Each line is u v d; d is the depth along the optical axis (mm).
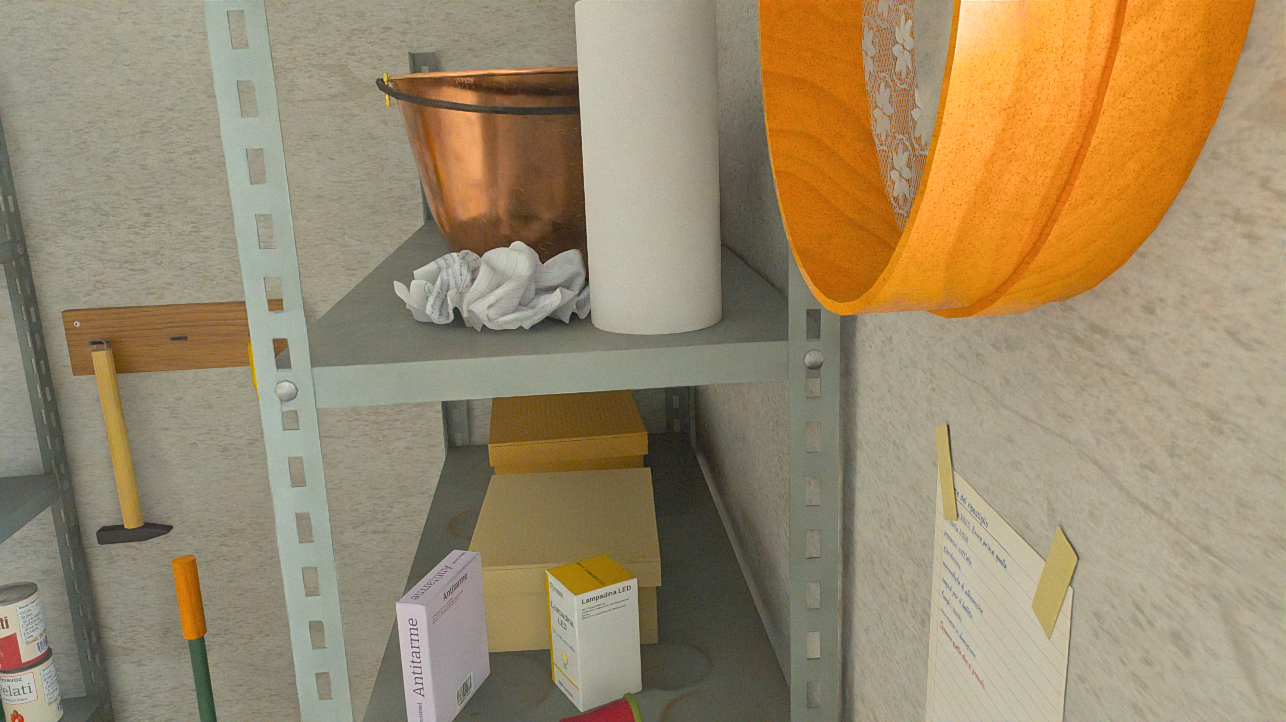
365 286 964
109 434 1520
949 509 537
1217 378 313
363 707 1724
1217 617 320
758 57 975
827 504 716
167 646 1667
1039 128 302
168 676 1679
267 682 1697
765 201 981
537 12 1481
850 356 715
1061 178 316
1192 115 304
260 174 1502
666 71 676
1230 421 308
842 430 748
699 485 1410
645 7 665
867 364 675
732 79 1124
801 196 523
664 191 694
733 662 966
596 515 1082
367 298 901
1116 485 374
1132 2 279
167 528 1568
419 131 892
